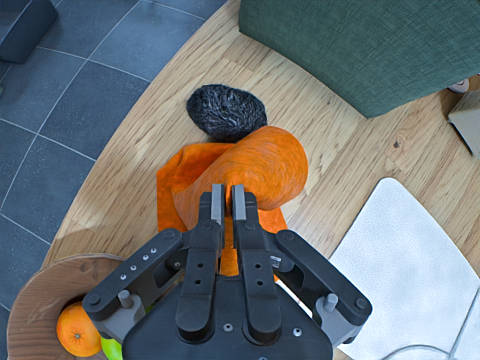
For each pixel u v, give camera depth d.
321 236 0.317
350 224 0.307
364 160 0.273
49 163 1.089
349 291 0.125
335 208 0.302
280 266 0.154
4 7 0.653
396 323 0.341
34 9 0.602
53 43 0.830
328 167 0.284
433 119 0.228
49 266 0.281
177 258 0.157
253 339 0.119
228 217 0.193
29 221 1.198
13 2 0.616
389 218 0.292
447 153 0.243
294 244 0.141
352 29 0.122
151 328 0.127
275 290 0.123
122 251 0.347
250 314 0.116
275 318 0.114
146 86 0.935
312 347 0.116
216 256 0.137
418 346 0.345
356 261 0.319
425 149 0.249
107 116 0.998
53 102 0.970
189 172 0.289
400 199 0.281
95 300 0.134
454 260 0.296
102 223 0.335
